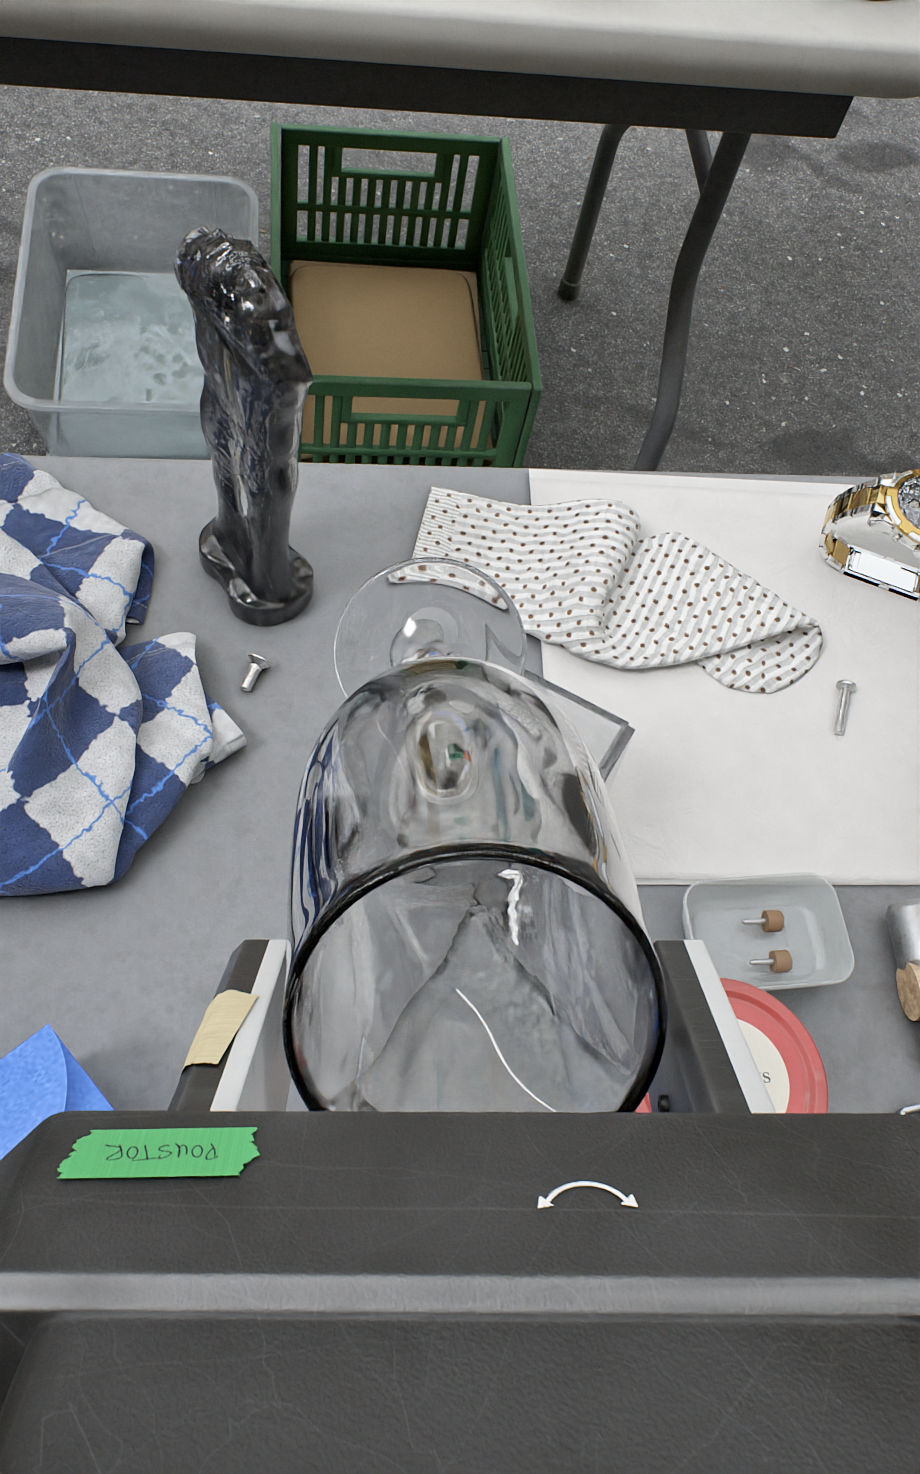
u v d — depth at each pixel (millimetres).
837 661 604
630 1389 100
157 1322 107
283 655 572
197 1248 111
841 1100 506
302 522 608
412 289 1649
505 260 1524
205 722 531
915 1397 99
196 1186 118
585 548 591
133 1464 94
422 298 1642
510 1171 120
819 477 664
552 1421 97
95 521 584
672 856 544
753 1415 98
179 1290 108
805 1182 118
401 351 1586
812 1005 523
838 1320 106
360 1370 102
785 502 647
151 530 595
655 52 848
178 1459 95
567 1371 102
